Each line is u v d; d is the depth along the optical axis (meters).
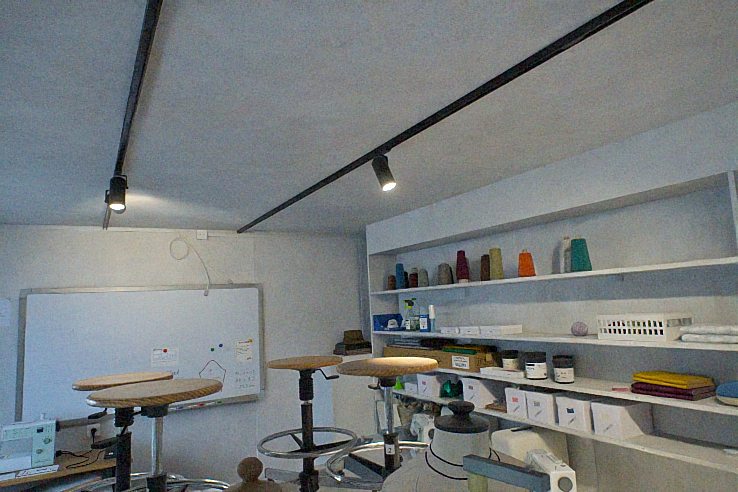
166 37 1.330
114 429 3.841
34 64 1.440
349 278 4.978
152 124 1.924
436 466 1.038
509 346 3.416
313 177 2.814
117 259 4.003
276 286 4.599
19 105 1.704
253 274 4.523
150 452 3.939
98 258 3.939
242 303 4.409
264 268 4.566
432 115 1.961
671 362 2.478
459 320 3.876
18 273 3.677
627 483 2.669
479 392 3.279
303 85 1.652
